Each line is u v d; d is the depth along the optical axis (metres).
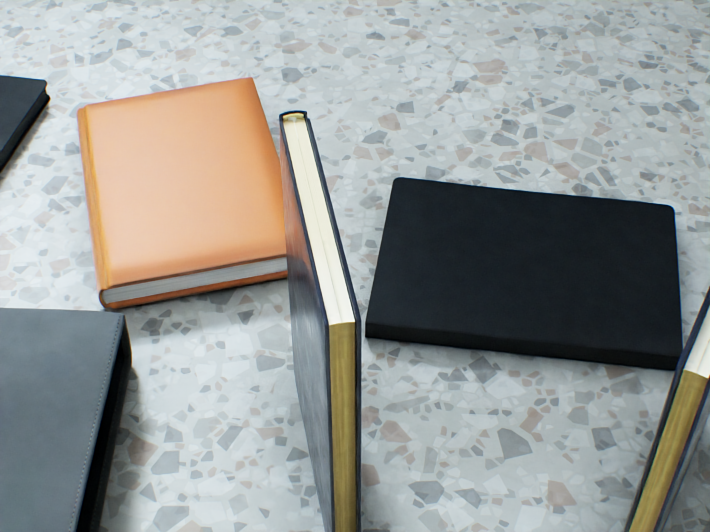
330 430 0.560
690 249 0.839
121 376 0.752
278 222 0.818
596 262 0.806
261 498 0.690
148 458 0.711
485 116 0.952
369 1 1.080
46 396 0.682
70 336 0.716
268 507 0.686
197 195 0.839
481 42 1.030
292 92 0.978
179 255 0.796
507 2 1.079
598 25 1.051
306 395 0.652
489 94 0.974
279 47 1.026
